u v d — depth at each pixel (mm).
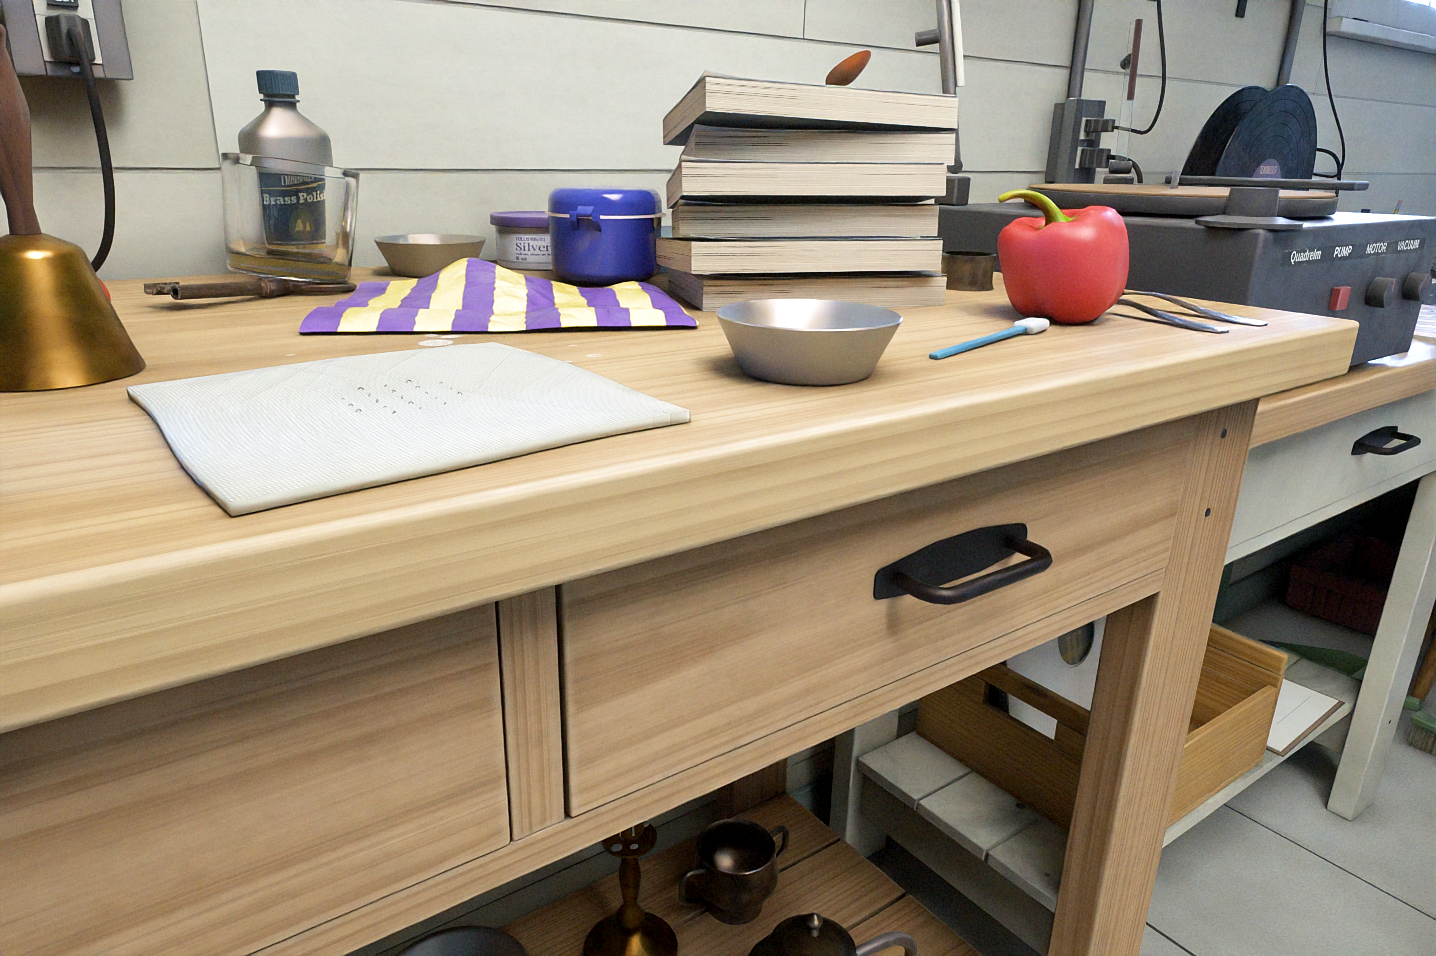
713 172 607
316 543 262
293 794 320
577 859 1196
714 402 400
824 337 411
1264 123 1327
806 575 440
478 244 768
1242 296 763
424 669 336
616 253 710
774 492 360
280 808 319
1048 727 1303
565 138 918
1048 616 583
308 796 324
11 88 386
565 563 313
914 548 482
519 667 362
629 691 396
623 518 322
